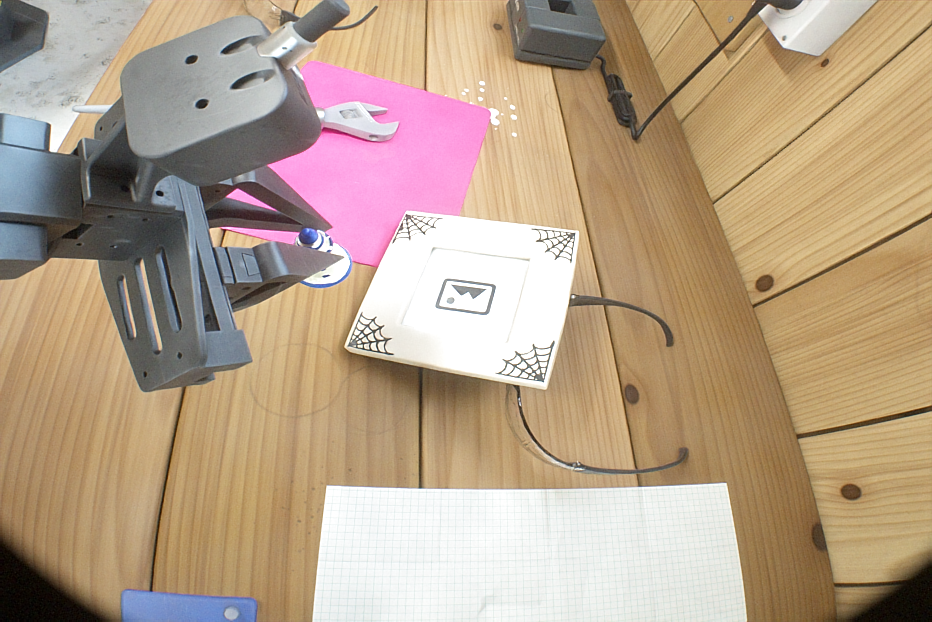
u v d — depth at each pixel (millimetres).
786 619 328
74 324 352
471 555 322
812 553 367
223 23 153
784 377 467
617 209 551
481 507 343
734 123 583
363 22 649
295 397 361
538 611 307
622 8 837
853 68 436
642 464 388
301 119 149
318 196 469
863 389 387
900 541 319
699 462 399
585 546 341
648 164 608
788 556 362
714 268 532
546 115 619
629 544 347
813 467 415
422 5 703
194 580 275
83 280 373
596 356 438
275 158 157
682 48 698
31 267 149
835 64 455
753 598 337
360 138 524
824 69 467
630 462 387
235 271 209
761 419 435
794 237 482
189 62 150
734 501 384
